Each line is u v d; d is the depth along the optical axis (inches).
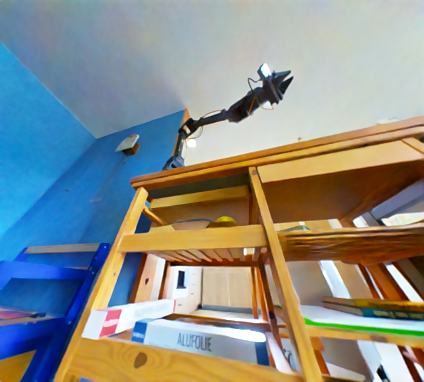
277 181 14.75
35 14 47.69
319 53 53.06
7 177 50.66
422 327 7.58
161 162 45.18
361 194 16.40
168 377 8.41
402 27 47.19
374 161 12.70
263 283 19.67
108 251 29.08
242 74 59.10
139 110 72.91
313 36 49.57
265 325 17.80
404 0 42.85
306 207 19.43
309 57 54.07
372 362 26.64
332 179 14.39
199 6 45.12
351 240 12.09
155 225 29.40
